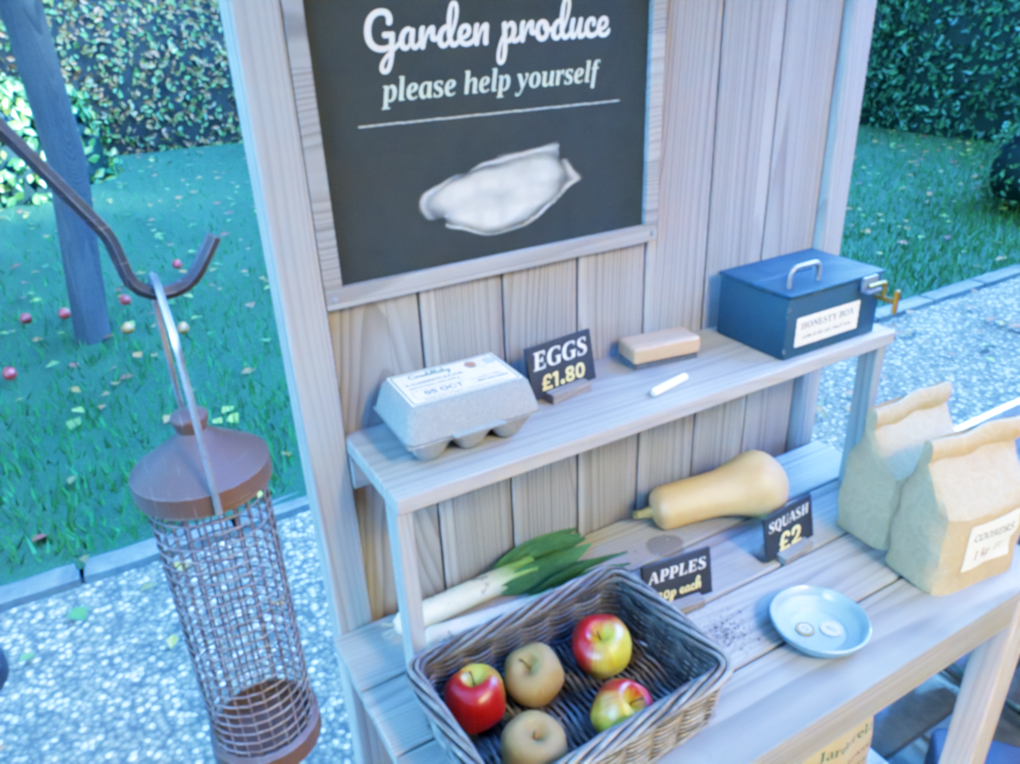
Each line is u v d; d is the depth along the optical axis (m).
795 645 0.913
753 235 1.123
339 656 0.964
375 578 0.999
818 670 0.902
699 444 1.231
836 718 0.894
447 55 0.795
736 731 0.832
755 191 1.094
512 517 1.088
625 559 1.090
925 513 0.980
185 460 0.422
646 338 1.034
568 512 1.135
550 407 0.938
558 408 0.935
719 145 1.030
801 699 0.866
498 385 0.836
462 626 0.942
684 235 1.056
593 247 0.967
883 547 1.087
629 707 0.779
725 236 1.096
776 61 1.028
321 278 0.807
